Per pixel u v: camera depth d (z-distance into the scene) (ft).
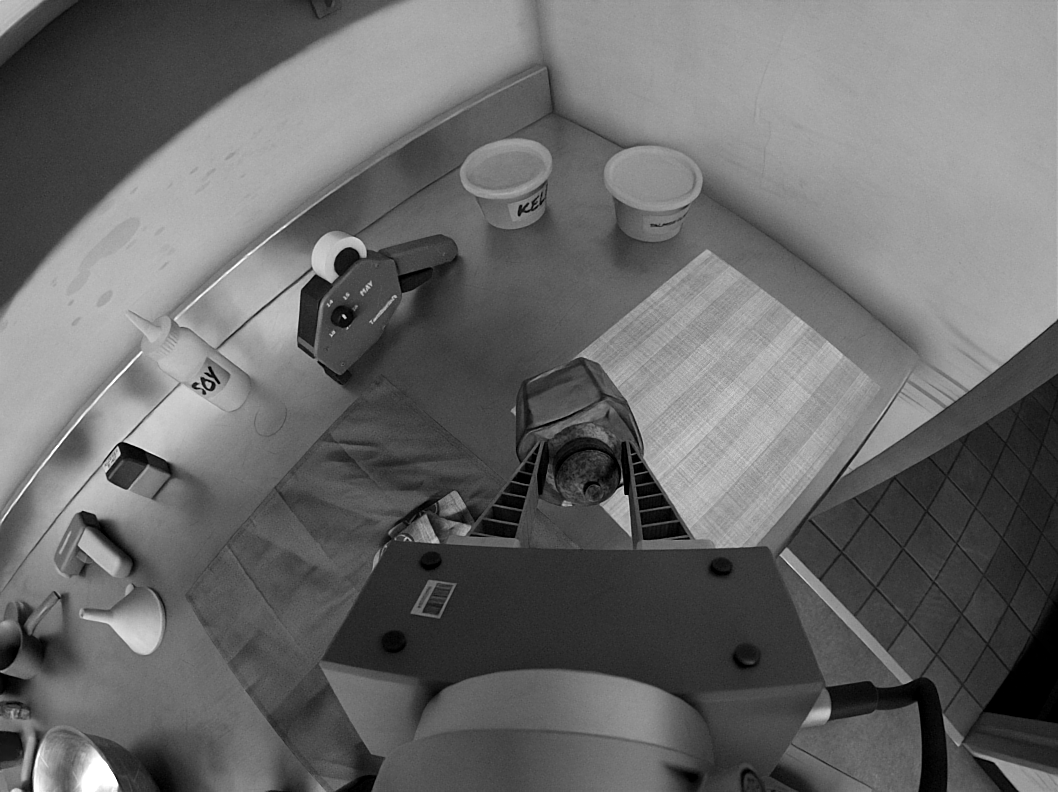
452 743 0.216
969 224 1.031
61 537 1.706
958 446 3.949
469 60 1.883
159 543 1.613
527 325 1.762
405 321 1.857
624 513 1.422
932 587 3.465
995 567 3.356
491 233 1.991
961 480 3.803
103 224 1.290
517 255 1.915
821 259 1.693
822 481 1.365
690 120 1.738
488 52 1.907
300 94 1.520
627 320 1.700
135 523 1.670
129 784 0.967
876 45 0.903
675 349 1.625
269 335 1.956
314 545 1.520
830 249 1.618
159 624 1.436
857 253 1.515
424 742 0.226
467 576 0.401
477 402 1.660
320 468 1.639
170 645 1.425
